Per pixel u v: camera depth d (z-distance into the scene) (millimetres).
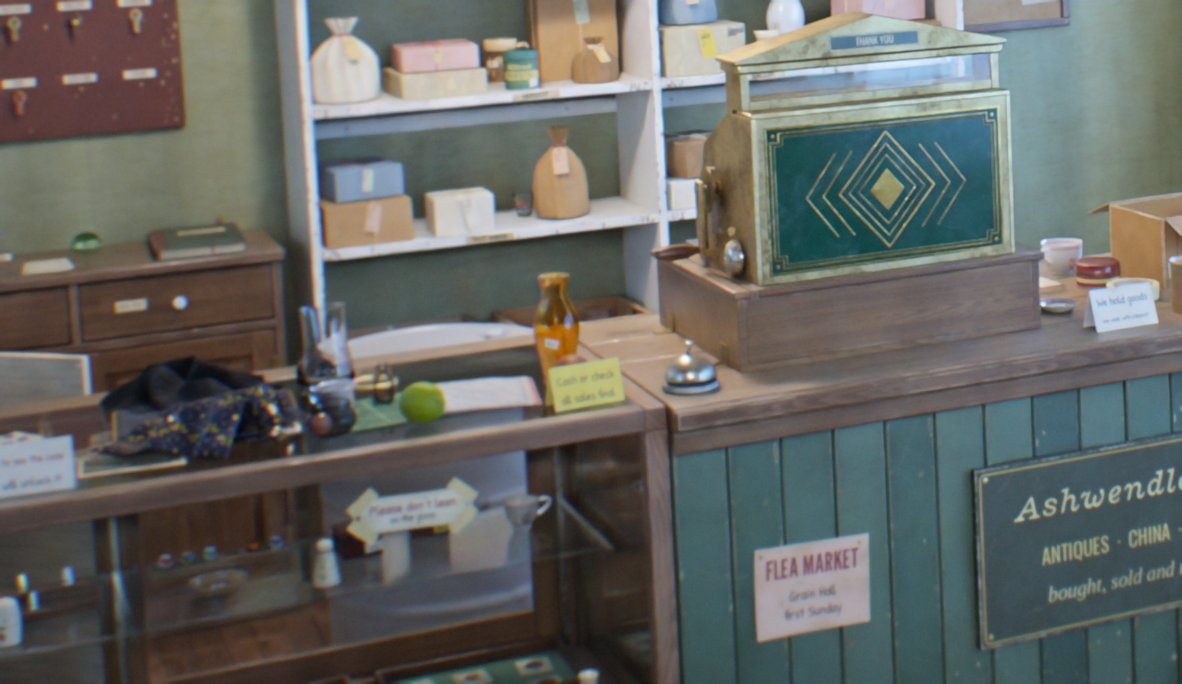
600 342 3755
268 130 5356
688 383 3388
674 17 5554
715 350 3612
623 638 3653
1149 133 6483
